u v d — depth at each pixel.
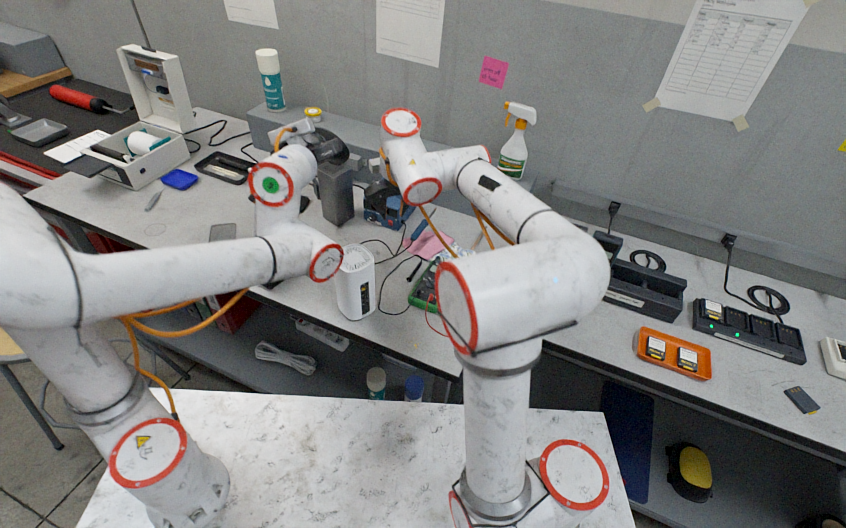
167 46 1.728
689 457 1.556
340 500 0.871
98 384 0.686
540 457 0.745
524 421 0.595
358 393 1.730
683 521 1.469
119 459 0.700
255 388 1.744
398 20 1.286
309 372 1.761
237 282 0.632
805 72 0.986
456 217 1.428
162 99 1.530
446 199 1.431
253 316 1.966
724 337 1.122
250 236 1.304
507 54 1.223
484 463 0.617
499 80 1.278
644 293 1.147
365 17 1.322
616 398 1.778
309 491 0.879
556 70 1.198
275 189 0.744
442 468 0.927
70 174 1.468
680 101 1.123
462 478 0.698
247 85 1.688
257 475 0.895
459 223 1.407
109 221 1.314
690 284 1.271
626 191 1.338
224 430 0.956
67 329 0.605
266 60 1.431
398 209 1.294
